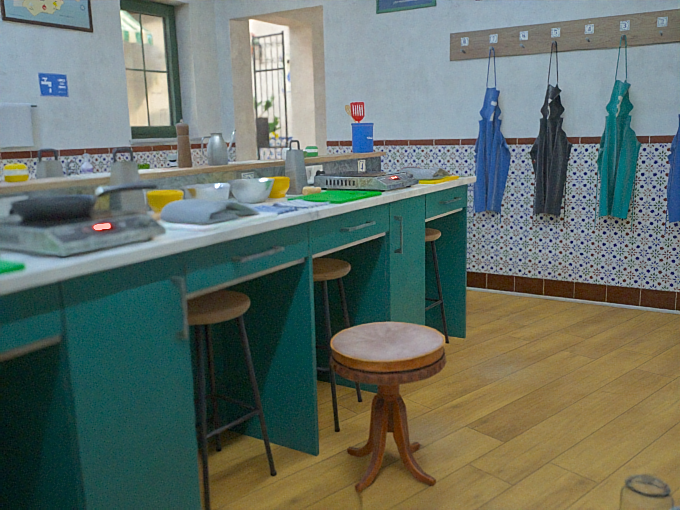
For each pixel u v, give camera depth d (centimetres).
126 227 152.7
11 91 391.9
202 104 531.7
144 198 215.7
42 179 193.7
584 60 390.8
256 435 242.8
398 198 260.4
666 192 379.2
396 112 463.7
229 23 530.6
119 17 454.8
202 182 239.4
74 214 153.7
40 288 131.1
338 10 473.9
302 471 218.9
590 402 267.2
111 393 148.7
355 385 271.9
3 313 124.8
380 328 220.5
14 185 174.3
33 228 140.4
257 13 513.0
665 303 390.2
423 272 296.5
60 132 422.5
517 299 428.2
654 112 375.7
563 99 401.2
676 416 252.5
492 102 414.9
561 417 254.2
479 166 428.2
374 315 274.9
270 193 251.1
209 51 533.7
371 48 465.2
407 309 284.7
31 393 148.4
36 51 403.7
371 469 209.1
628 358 315.9
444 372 304.0
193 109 528.2
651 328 360.9
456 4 426.4
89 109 439.9
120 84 460.1
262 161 270.2
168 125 525.5
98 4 439.3
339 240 230.3
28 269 127.5
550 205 404.7
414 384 290.7
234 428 248.5
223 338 242.9
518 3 405.3
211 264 174.1
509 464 220.0
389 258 266.2
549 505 195.7
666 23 362.2
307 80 669.9
